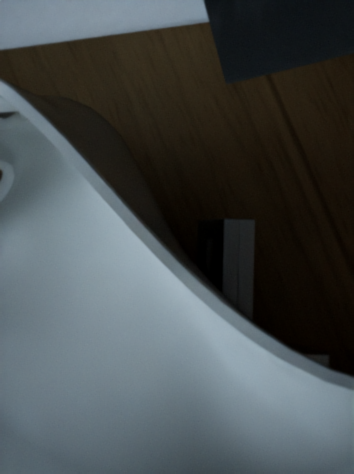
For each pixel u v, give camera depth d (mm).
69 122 111
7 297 121
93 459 106
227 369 106
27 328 117
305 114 149
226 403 105
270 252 146
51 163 128
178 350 109
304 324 146
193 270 102
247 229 124
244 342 104
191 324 110
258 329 99
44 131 104
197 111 145
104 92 141
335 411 100
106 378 110
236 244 124
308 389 100
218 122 146
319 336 146
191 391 107
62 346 114
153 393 107
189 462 103
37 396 112
